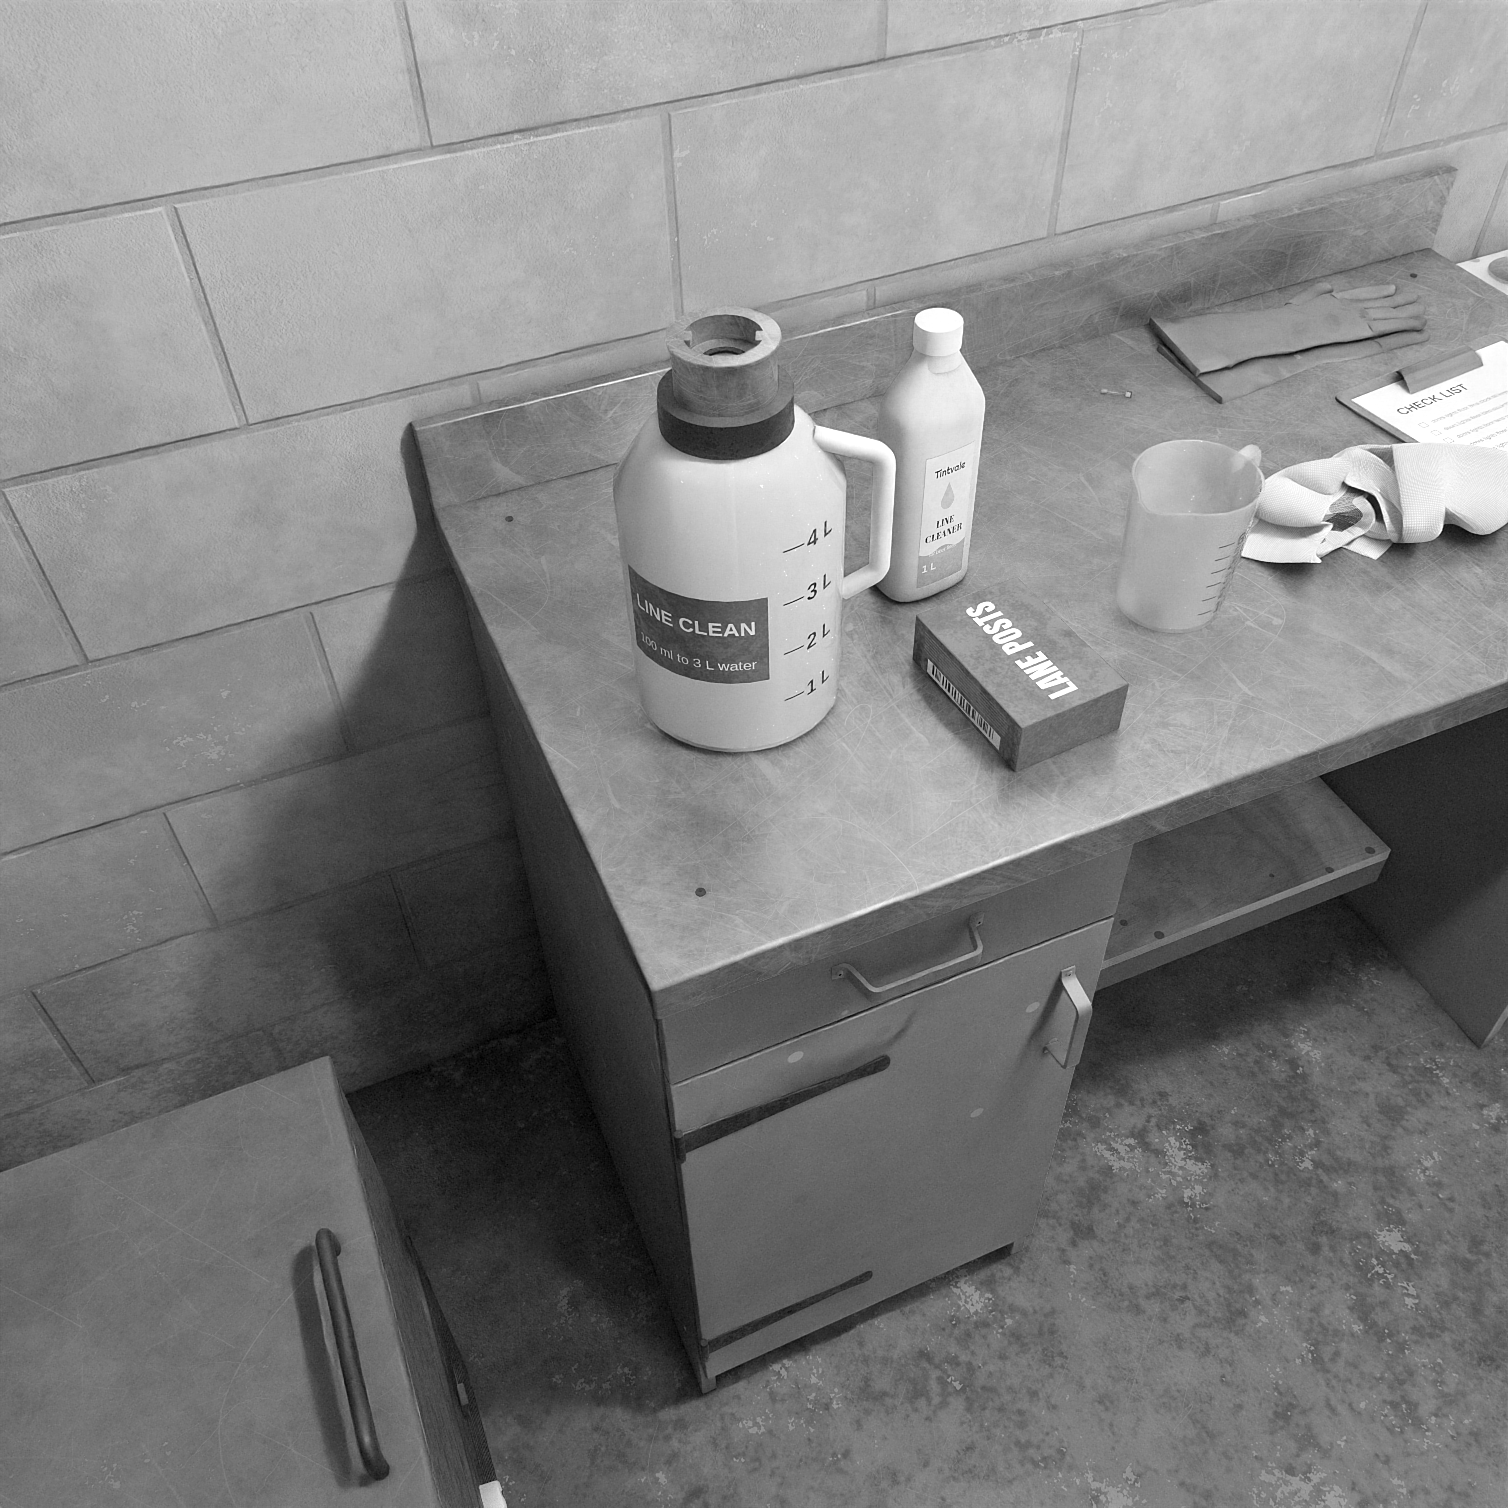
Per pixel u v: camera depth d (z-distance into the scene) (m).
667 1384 1.658
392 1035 1.887
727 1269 1.399
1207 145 1.450
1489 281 1.675
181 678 1.381
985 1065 1.327
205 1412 0.957
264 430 1.245
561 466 1.368
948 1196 1.501
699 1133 1.190
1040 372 1.491
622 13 1.133
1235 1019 1.985
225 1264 1.027
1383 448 1.302
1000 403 1.452
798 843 1.049
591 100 1.168
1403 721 1.131
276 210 1.127
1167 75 1.376
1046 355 1.514
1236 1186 1.814
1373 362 1.488
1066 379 1.481
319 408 1.251
